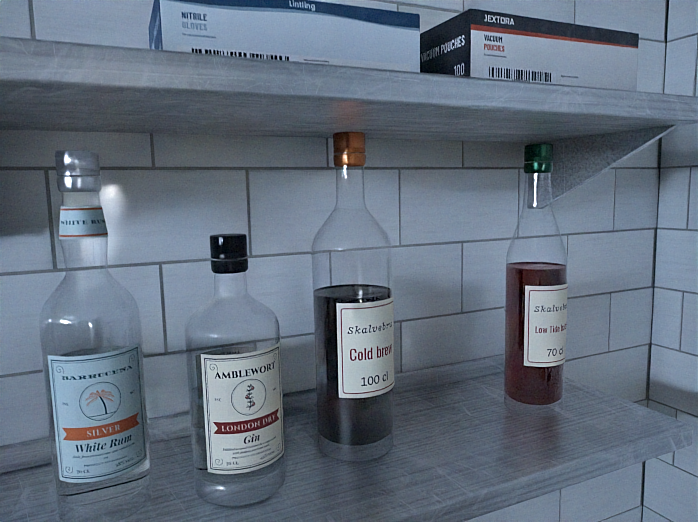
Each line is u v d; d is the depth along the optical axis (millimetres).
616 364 932
